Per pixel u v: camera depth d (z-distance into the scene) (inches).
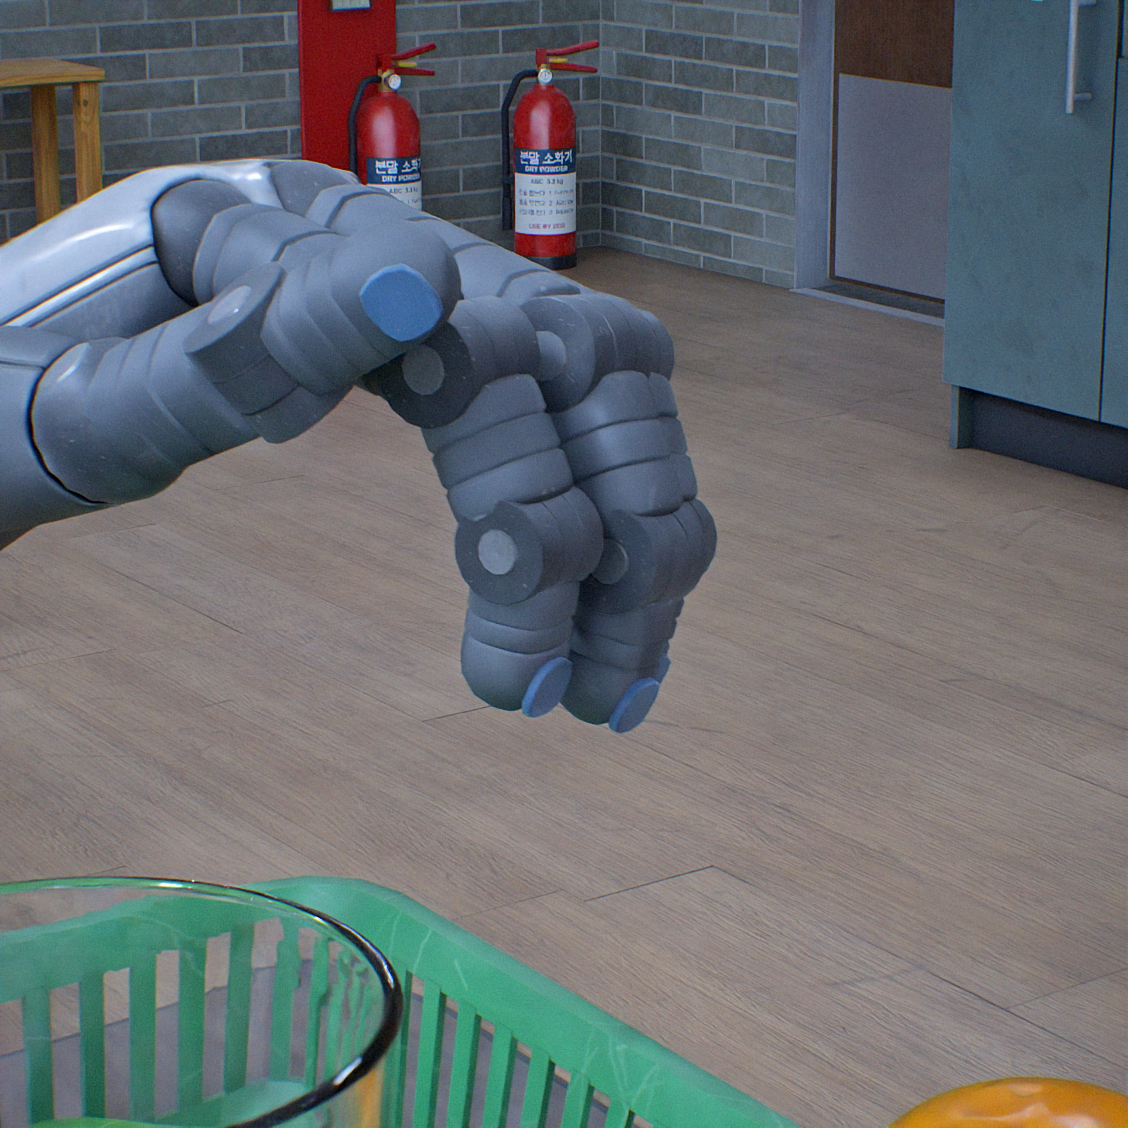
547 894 104.80
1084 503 158.82
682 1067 21.95
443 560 147.90
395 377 20.99
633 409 21.72
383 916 25.05
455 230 22.56
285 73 220.69
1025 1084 20.20
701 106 227.45
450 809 113.21
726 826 111.41
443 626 136.79
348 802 113.98
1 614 138.80
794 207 220.02
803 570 146.07
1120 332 157.45
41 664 131.22
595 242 241.26
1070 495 160.52
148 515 156.63
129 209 22.09
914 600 140.82
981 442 170.93
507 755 119.33
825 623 137.19
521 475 20.72
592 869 107.13
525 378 21.11
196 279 21.82
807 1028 93.81
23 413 21.90
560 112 226.79
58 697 126.65
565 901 104.16
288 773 117.21
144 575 145.31
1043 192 160.57
